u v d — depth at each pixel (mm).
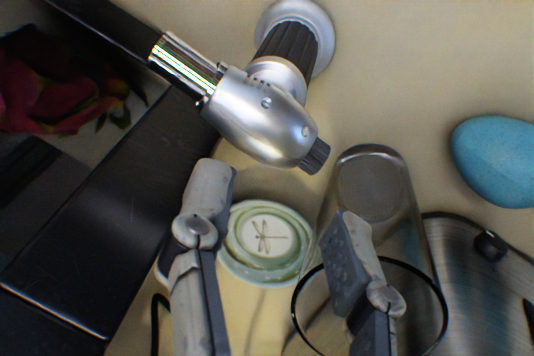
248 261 461
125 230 213
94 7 329
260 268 462
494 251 363
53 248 189
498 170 322
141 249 211
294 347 475
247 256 459
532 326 333
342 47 353
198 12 357
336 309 145
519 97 351
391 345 121
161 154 261
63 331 169
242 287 495
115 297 188
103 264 195
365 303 136
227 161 420
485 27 330
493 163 323
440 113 366
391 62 353
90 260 194
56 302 174
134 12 365
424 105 365
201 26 362
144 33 341
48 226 195
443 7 328
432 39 340
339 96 373
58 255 188
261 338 531
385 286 139
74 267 188
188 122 295
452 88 355
